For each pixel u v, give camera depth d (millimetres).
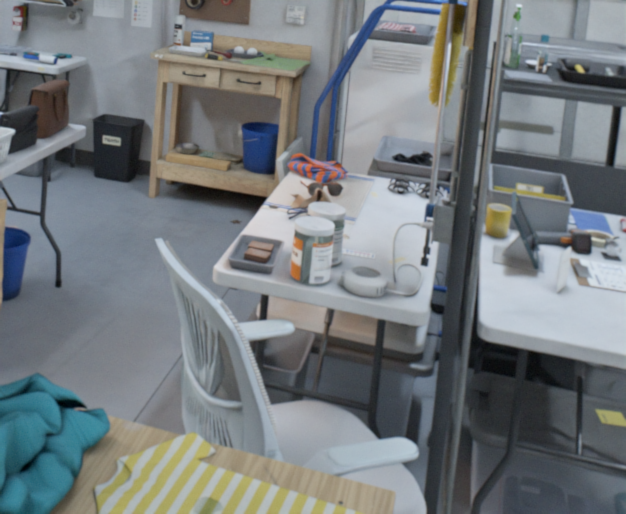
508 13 5043
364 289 2459
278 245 2765
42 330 3663
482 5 2330
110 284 4148
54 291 4032
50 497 1298
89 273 4253
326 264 2517
